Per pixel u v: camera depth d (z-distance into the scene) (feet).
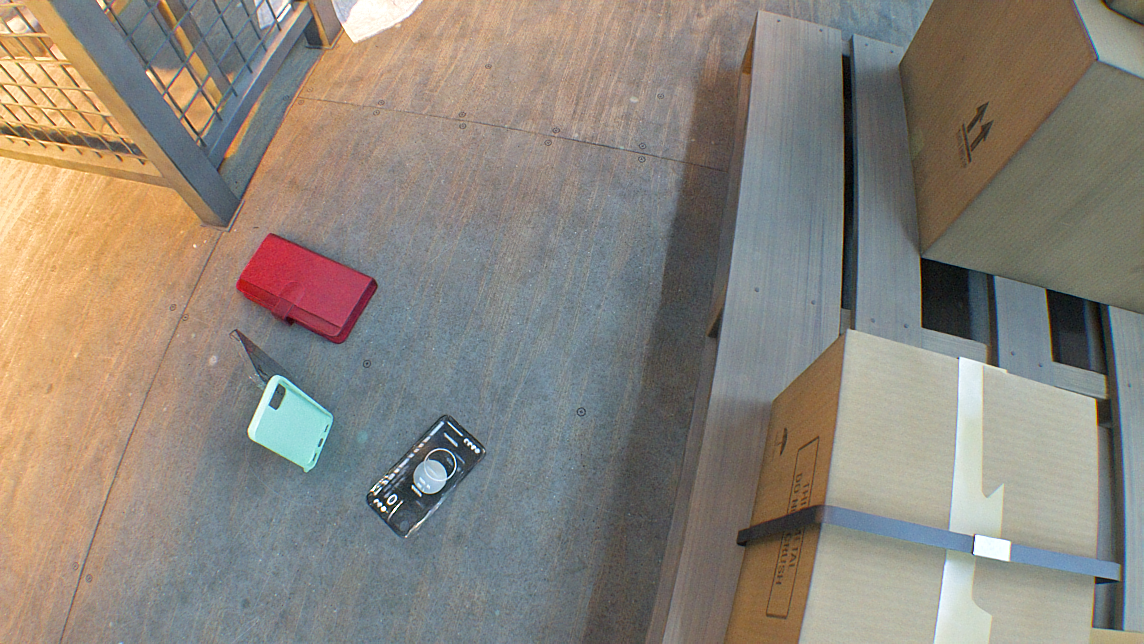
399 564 2.309
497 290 2.787
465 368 2.640
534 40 3.441
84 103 3.393
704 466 2.050
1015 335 2.223
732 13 3.550
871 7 3.623
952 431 1.407
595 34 3.458
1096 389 2.176
